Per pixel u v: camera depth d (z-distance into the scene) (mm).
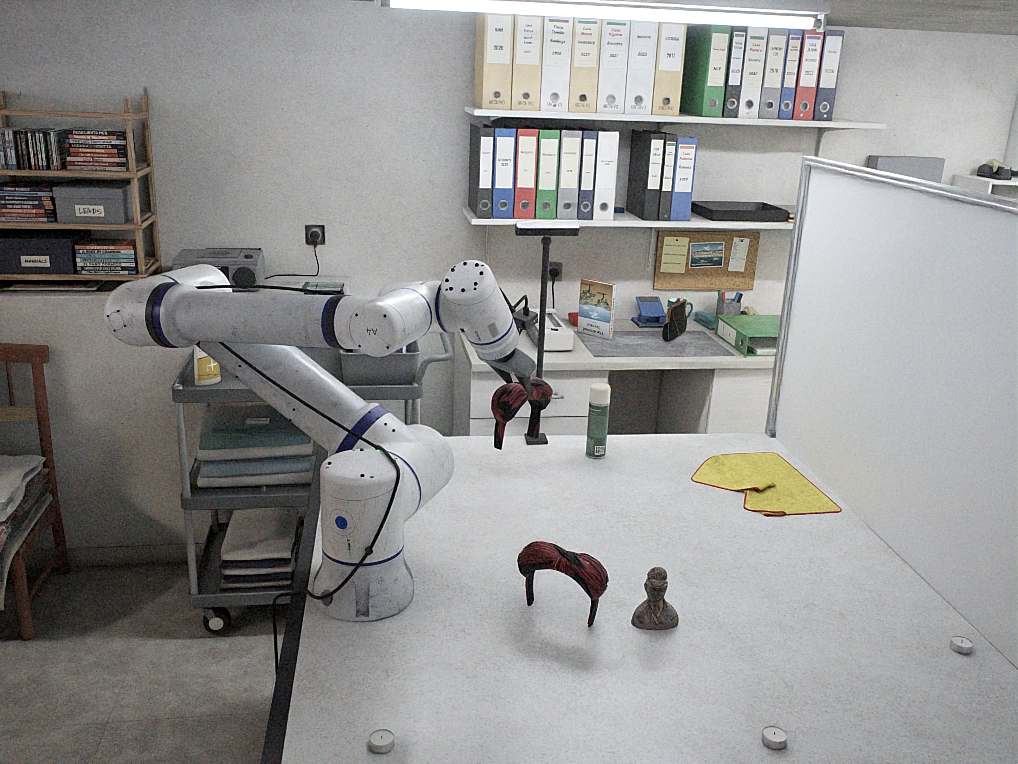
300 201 3538
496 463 2480
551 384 3315
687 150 3405
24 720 2669
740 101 3375
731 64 3327
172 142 3400
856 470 2268
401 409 3873
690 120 3349
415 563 1963
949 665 1691
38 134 3022
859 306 2251
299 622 1744
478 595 1853
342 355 2911
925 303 1975
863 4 2632
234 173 3468
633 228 3778
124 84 3313
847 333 2311
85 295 3191
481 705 1533
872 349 2192
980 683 1643
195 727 2669
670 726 1501
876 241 2172
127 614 3196
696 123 3680
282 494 2948
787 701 1574
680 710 1540
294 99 3418
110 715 2704
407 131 3517
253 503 2937
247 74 3365
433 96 3491
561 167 3342
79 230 3302
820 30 2552
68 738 2606
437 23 3411
